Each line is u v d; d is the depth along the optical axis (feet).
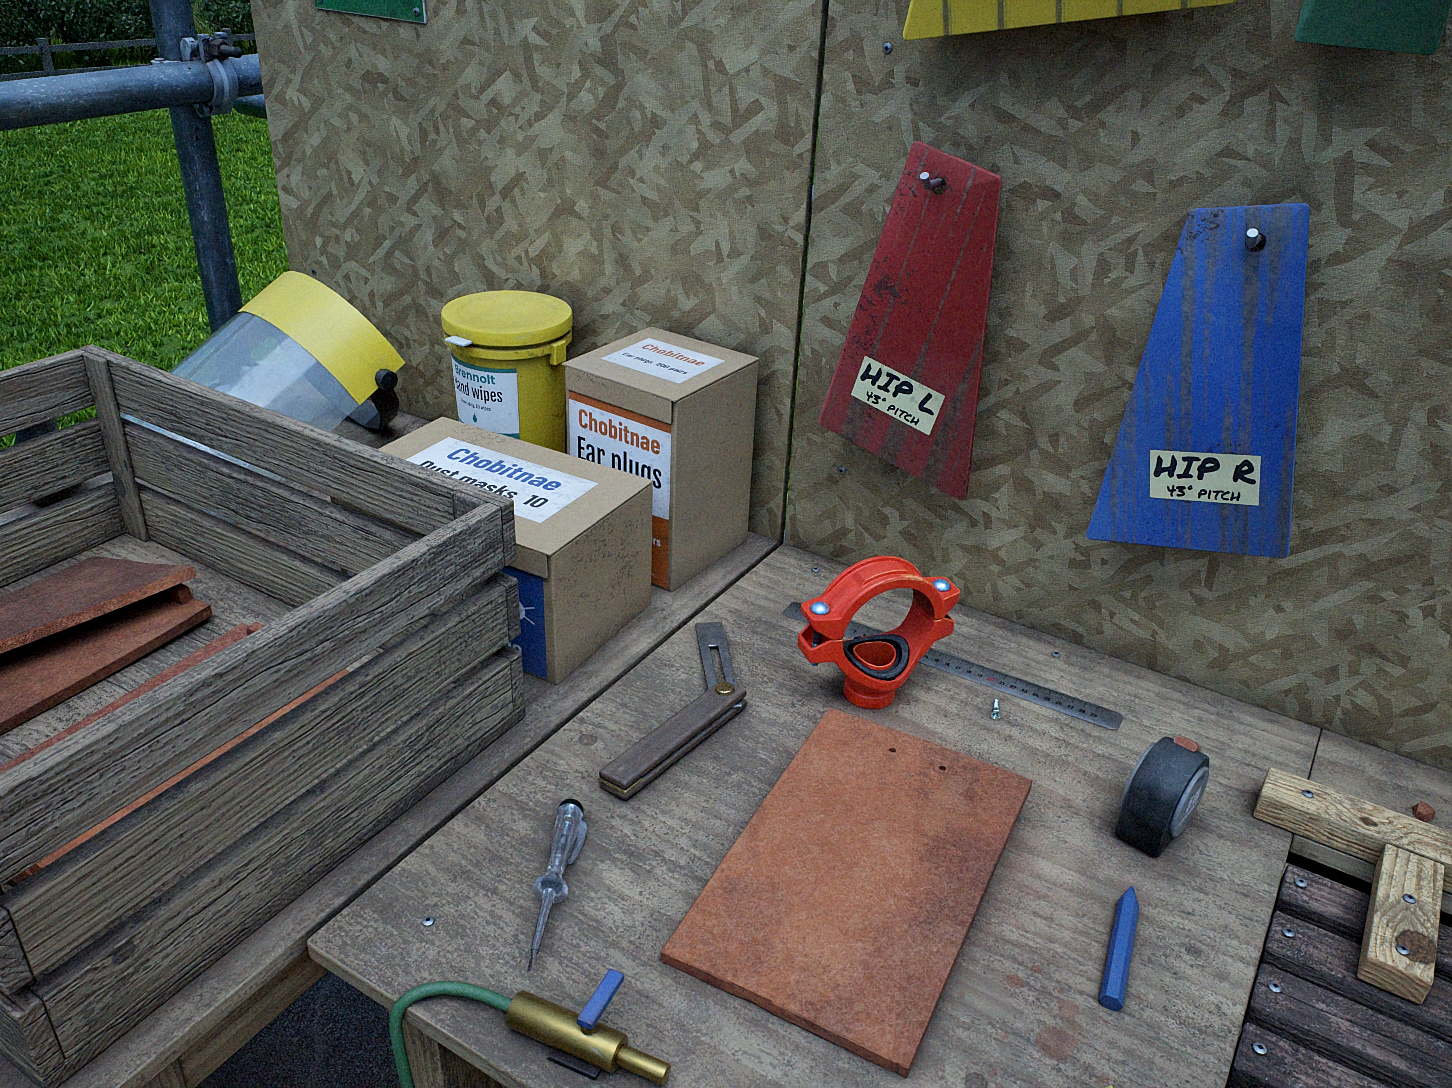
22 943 1.936
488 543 2.690
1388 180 2.573
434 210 4.148
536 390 3.776
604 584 3.256
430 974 2.340
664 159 3.549
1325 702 3.143
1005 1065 2.221
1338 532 2.941
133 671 3.073
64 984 2.034
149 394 3.302
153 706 2.017
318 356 3.962
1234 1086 2.266
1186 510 2.986
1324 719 3.164
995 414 3.311
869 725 2.962
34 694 2.916
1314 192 2.659
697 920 2.437
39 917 1.946
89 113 4.290
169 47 4.684
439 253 4.223
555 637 3.100
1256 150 2.686
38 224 43.312
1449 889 2.655
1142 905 2.587
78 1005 2.073
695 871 2.613
